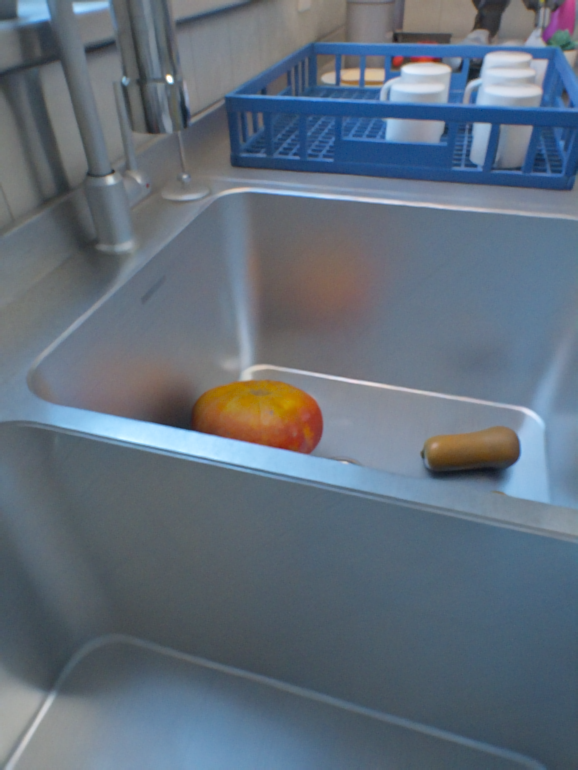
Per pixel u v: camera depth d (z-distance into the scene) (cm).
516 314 76.8
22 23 48.2
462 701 46.8
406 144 76.1
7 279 52.7
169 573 47.9
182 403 73.7
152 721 52.2
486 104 75.4
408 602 40.3
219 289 80.3
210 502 39.9
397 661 45.8
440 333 82.0
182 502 40.9
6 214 53.1
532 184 75.0
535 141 71.7
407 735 50.9
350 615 43.6
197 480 38.7
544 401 81.9
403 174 78.7
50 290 55.5
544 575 34.5
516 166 78.5
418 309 80.6
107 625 57.5
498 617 38.4
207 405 70.0
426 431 81.9
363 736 50.9
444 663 43.9
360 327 85.3
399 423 83.3
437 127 79.3
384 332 84.6
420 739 50.6
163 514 42.6
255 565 43.2
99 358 54.6
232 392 71.5
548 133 91.9
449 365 84.8
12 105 51.6
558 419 76.3
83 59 51.1
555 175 73.6
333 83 122.6
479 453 72.8
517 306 76.1
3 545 45.2
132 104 21.0
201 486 39.0
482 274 74.8
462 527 34.0
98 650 57.5
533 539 32.8
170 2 19.7
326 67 145.5
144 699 53.7
